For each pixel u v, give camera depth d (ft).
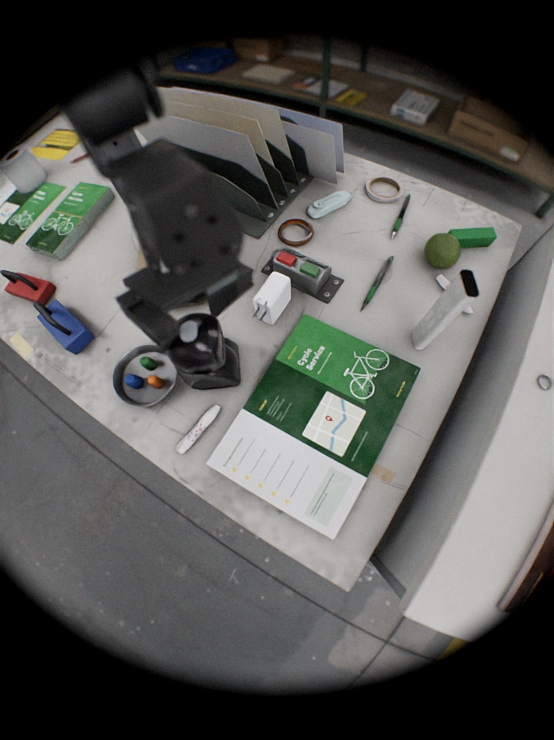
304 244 1.924
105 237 2.048
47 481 3.995
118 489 3.929
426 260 1.840
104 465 4.048
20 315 1.867
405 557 1.249
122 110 0.553
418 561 1.132
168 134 1.668
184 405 1.601
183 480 1.470
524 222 5.164
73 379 1.686
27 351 1.766
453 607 0.949
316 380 1.563
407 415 1.524
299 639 3.215
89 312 1.836
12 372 4.620
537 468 1.097
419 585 0.995
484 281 1.771
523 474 1.094
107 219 2.111
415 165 5.764
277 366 1.600
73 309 1.852
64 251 1.991
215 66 6.205
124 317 1.808
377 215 1.983
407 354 1.635
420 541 1.221
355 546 1.331
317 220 1.989
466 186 5.518
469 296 1.099
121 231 2.057
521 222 5.165
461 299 1.141
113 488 3.936
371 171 2.139
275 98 6.877
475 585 0.970
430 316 1.420
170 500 3.858
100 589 3.481
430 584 0.987
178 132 1.595
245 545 3.633
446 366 1.601
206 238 0.627
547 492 1.061
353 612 3.296
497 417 1.208
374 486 1.417
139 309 0.979
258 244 1.942
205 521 3.752
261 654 3.164
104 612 3.372
